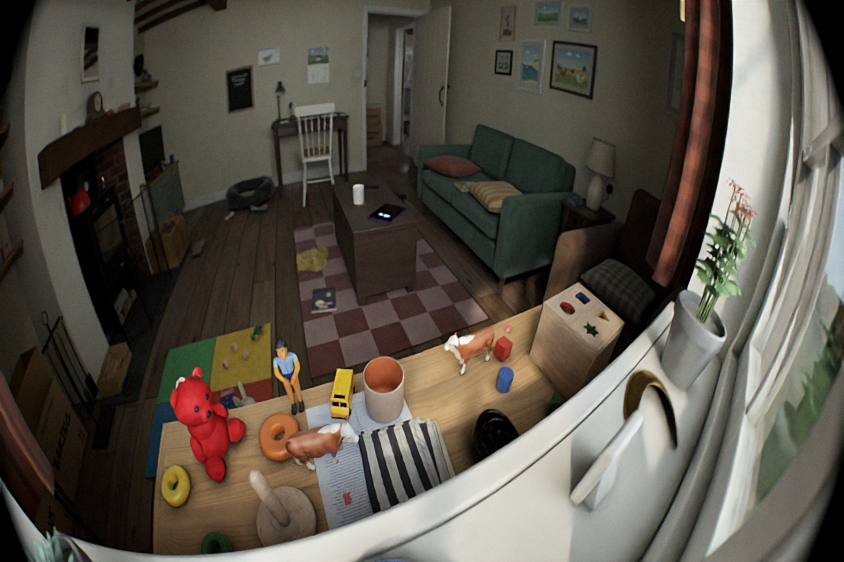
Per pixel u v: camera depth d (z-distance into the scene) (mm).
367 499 426
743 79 197
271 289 1942
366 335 1668
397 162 4608
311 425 520
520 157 2225
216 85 2682
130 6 937
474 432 486
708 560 57
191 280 1956
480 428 485
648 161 1398
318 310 1778
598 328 550
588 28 1507
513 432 481
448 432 533
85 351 840
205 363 1360
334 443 439
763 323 217
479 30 2658
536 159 2076
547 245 1967
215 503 360
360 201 1903
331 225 2728
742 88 208
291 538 345
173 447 408
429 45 3390
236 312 1728
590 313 588
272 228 2677
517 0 2054
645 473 237
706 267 273
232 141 3113
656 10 966
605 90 1571
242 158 3279
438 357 679
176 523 302
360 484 445
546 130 2205
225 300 1809
